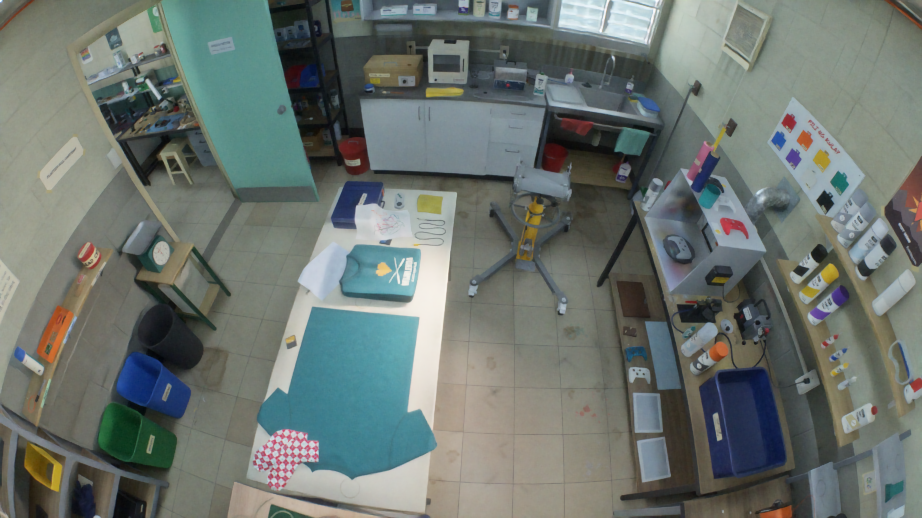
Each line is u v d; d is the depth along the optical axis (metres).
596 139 3.026
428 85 2.694
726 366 1.346
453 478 1.795
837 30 0.781
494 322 2.422
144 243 1.655
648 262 2.802
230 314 2.333
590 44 2.638
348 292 1.516
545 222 3.016
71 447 1.055
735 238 1.314
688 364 1.357
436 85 2.697
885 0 0.406
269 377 2.078
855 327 0.865
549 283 2.517
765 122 1.423
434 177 3.312
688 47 2.084
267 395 1.260
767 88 1.362
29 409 0.764
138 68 2.612
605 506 1.686
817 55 0.956
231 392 1.982
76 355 1.236
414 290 1.546
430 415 1.270
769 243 1.448
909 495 0.333
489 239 2.871
